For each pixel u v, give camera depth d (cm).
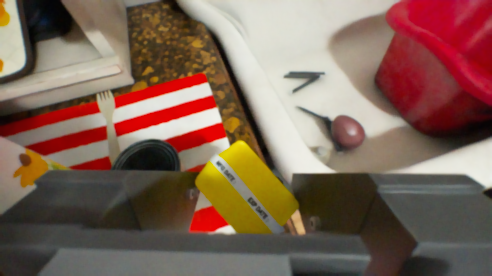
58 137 31.0
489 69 52.4
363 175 5.6
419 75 39.9
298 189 12.6
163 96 34.3
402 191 5.0
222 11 44.6
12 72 28.1
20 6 30.2
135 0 49.3
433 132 42.9
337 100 51.4
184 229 10.6
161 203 7.7
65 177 5.5
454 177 5.1
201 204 25.2
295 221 27.0
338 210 7.1
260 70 35.4
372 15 58.4
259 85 33.6
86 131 31.4
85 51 32.4
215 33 44.0
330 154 44.0
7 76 27.9
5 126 32.5
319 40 59.2
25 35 29.3
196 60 38.6
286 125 29.5
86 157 29.1
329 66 57.4
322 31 57.5
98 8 30.5
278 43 55.8
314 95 52.4
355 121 40.6
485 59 52.6
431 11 44.2
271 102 31.7
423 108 41.7
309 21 53.8
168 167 24.6
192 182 12.2
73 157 29.2
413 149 43.5
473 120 36.2
